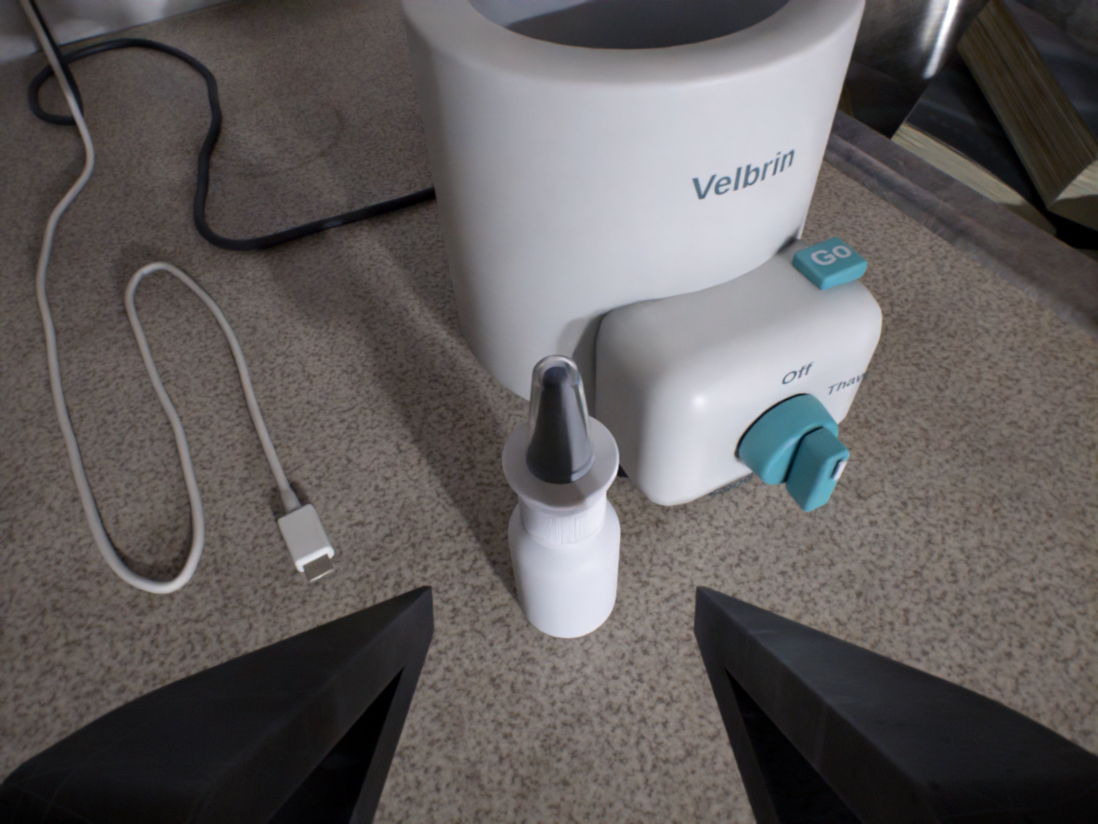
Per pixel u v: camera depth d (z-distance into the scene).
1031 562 0.229
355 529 0.247
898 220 0.336
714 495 0.231
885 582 0.227
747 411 0.204
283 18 0.499
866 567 0.230
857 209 0.343
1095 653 0.211
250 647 0.223
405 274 0.328
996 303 0.300
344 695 0.098
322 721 0.091
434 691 0.212
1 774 0.203
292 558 0.234
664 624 0.222
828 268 0.209
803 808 0.102
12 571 0.243
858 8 0.181
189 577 0.237
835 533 0.238
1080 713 0.201
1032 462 0.252
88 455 0.272
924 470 0.252
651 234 0.193
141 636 0.227
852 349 0.209
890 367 0.281
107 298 0.326
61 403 0.284
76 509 0.257
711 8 0.241
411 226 0.349
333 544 0.244
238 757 0.072
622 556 0.236
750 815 0.189
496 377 0.266
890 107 0.549
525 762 0.199
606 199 0.185
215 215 0.362
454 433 0.271
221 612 0.230
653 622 0.222
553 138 0.176
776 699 0.100
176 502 0.257
